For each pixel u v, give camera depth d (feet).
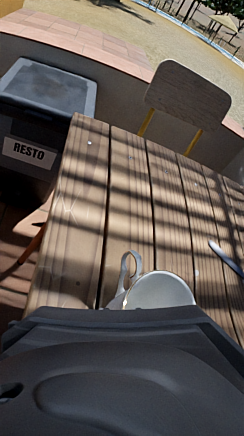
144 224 0.965
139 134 2.770
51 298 0.685
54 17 11.554
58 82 2.813
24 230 3.400
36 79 2.729
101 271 0.809
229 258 0.943
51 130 2.561
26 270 3.022
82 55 2.933
